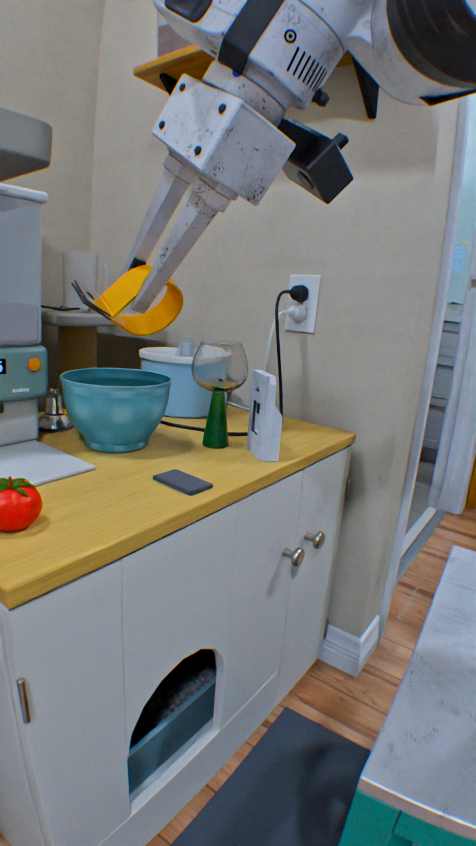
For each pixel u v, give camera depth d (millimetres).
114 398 599
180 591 522
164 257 349
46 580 361
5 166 793
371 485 903
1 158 743
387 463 876
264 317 989
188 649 561
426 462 2581
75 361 1081
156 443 714
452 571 637
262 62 267
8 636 350
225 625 625
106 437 630
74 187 1219
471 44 200
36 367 608
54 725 400
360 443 903
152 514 475
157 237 379
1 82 983
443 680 431
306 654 931
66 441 688
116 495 514
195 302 1099
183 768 616
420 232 772
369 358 864
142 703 506
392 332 831
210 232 1039
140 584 462
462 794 308
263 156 306
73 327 1060
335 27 264
